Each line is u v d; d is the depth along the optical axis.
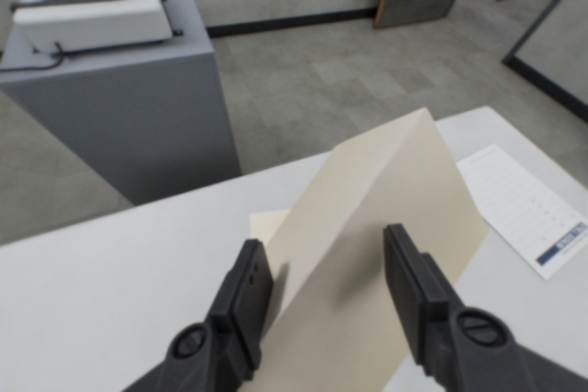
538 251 0.479
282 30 2.316
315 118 1.701
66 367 0.336
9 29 1.619
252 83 1.856
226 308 0.070
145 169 0.920
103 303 0.380
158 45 0.661
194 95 0.750
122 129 0.749
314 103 1.785
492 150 0.620
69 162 1.362
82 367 0.337
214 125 0.877
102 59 0.610
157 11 0.594
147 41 0.641
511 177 0.576
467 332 0.056
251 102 1.740
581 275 0.462
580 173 1.606
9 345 0.344
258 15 2.145
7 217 1.172
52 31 0.550
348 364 0.115
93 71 0.593
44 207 1.213
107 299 0.383
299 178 0.533
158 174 0.968
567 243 0.493
